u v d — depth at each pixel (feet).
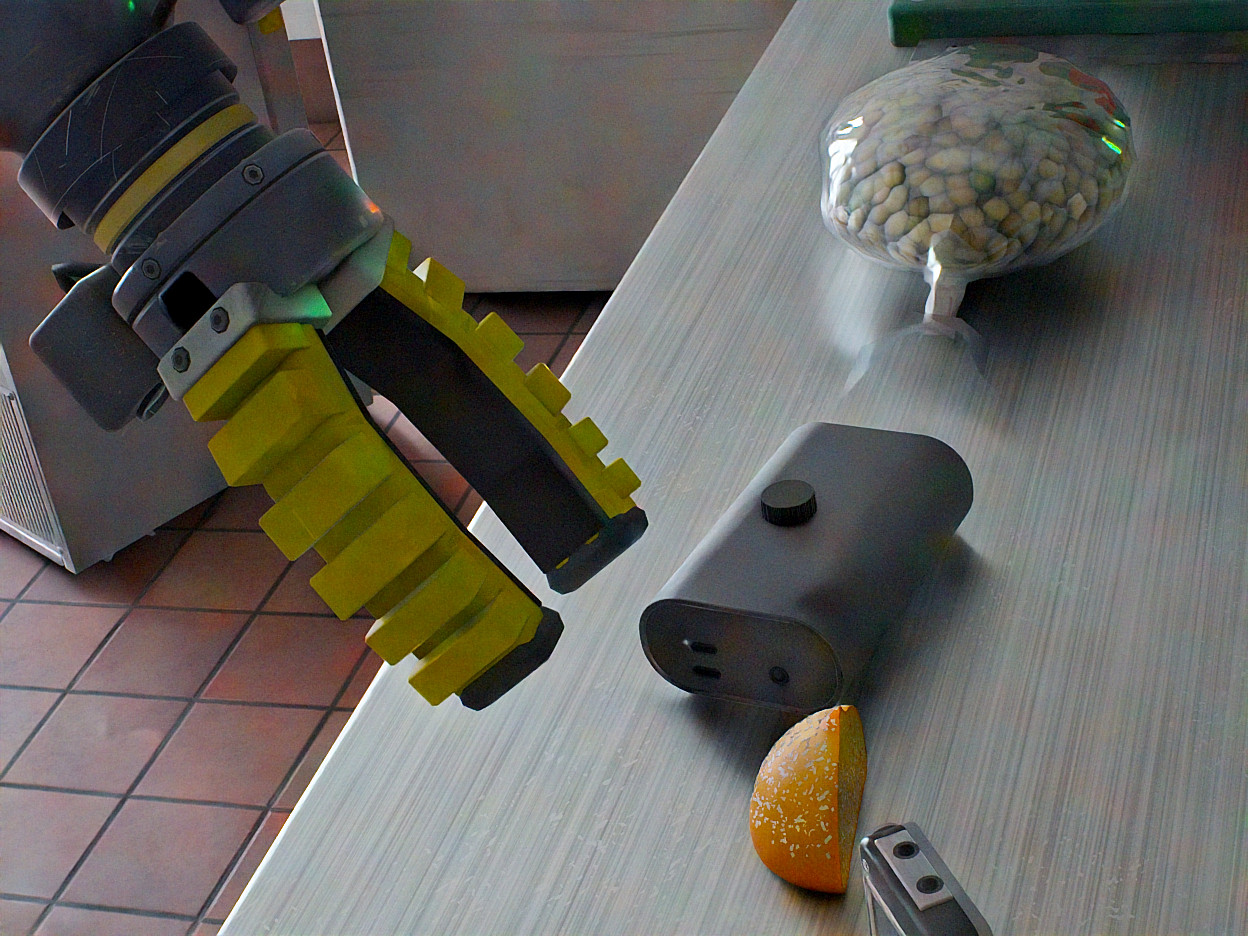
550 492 1.449
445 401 1.447
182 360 1.306
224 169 1.319
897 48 3.473
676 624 2.067
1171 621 2.080
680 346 2.716
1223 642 2.038
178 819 6.974
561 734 2.083
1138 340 2.552
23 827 7.057
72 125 1.298
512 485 1.458
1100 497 2.282
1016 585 2.172
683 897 1.861
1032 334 2.603
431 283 1.444
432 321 1.429
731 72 8.785
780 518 2.124
